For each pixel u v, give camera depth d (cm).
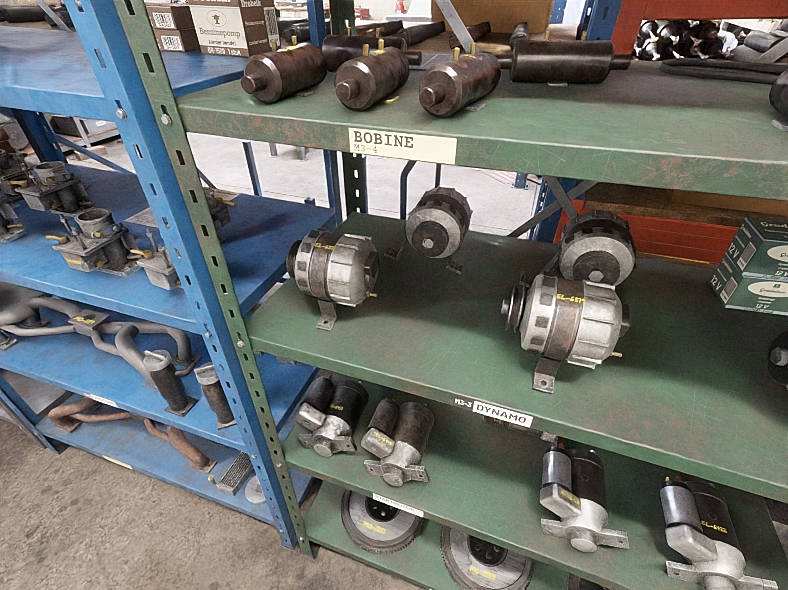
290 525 117.8
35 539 127.7
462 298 76.1
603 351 51.3
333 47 58.7
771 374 52.9
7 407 137.4
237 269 84.0
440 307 74.0
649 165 33.9
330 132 41.7
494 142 36.9
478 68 42.4
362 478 87.7
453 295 76.8
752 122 39.2
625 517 81.6
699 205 101.8
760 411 56.3
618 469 89.5
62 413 133.7
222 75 60.6
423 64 66.8
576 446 93.7
